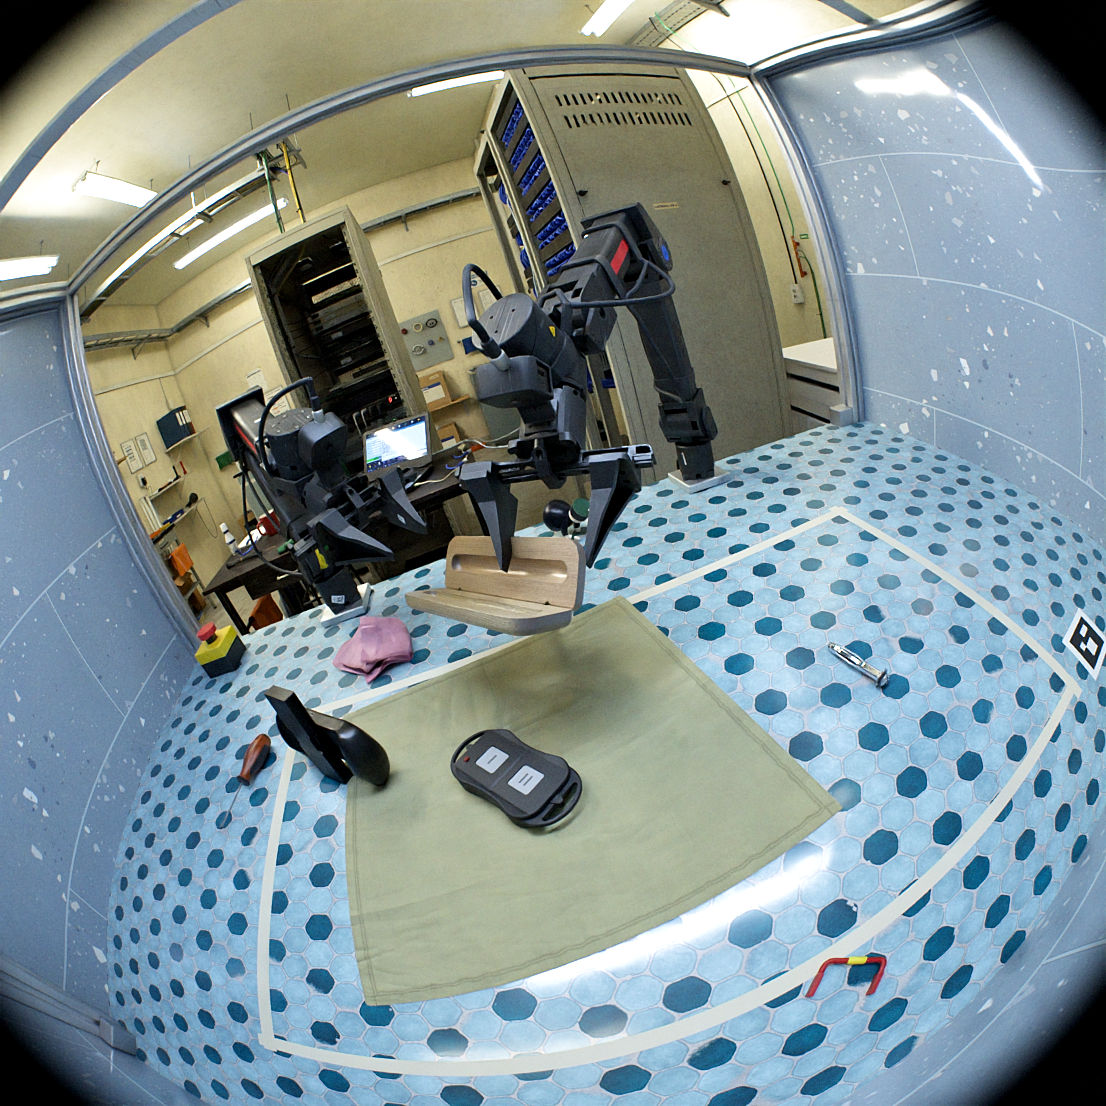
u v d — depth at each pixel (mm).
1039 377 307
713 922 220
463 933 257
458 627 611
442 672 538
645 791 331
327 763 401
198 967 200
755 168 1850
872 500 562
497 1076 141
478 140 3332
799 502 621
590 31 1267
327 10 534
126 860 319
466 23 1164
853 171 461
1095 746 97
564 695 451
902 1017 67
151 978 151
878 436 728
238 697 606
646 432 1473
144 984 134
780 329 2529
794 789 284
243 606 3332
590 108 957
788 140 521
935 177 284
